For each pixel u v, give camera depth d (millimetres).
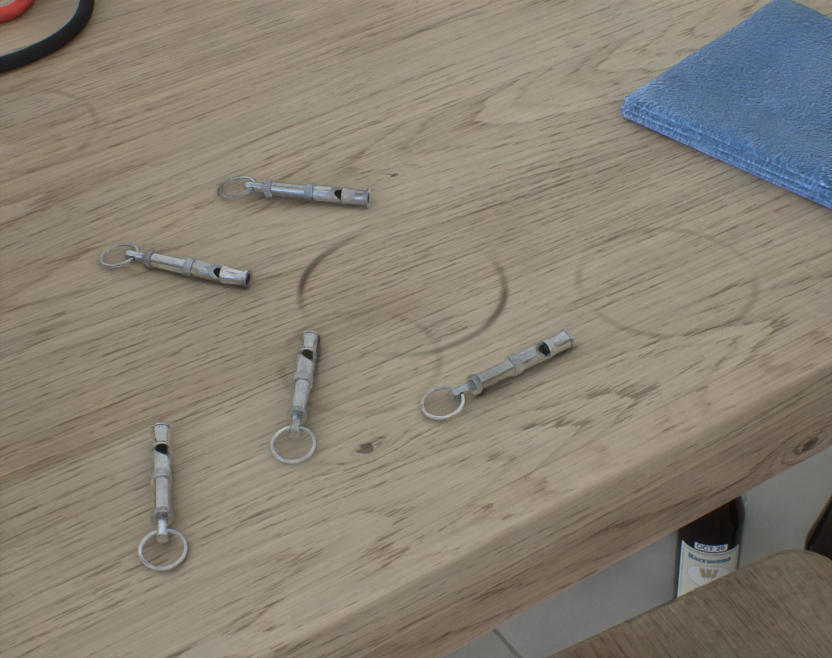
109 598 704
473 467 756
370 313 841
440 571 714
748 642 1061
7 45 1051
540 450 763
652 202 904
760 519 1778
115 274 872
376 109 983
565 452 761
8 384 809
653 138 951
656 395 788
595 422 776
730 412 779
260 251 883
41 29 1064
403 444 769
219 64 1026
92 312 848
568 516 745
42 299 858
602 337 821
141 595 705
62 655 682
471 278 860
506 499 740
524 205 906
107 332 836
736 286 848
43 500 749
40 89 1011
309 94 997
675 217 894
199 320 841
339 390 798
